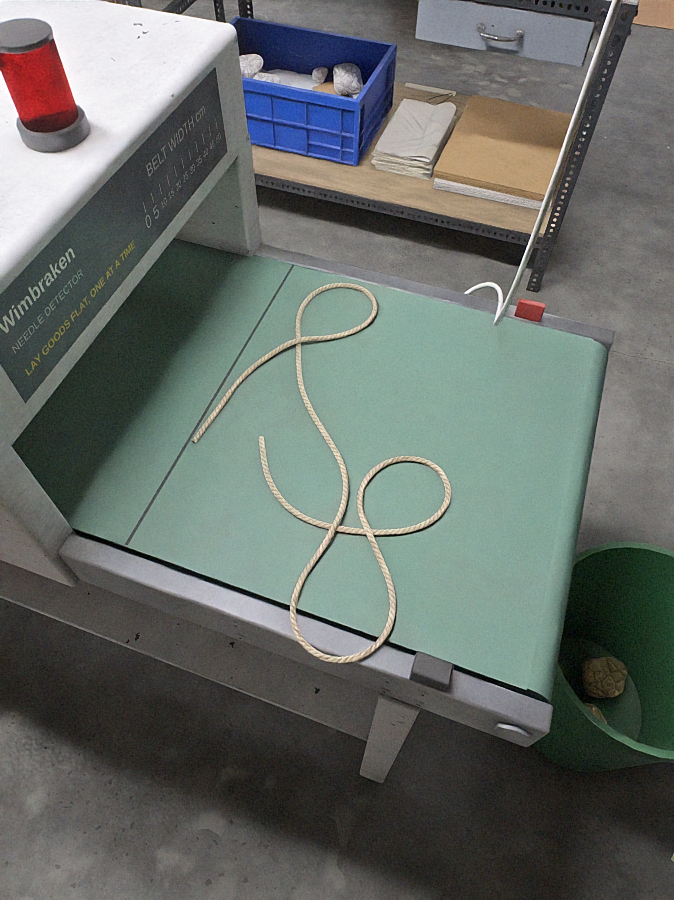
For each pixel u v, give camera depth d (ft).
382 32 10.375
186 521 2.562
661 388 6.248
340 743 4.462
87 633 4.888
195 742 4.463
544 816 4.219
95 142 2.140
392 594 2.370
